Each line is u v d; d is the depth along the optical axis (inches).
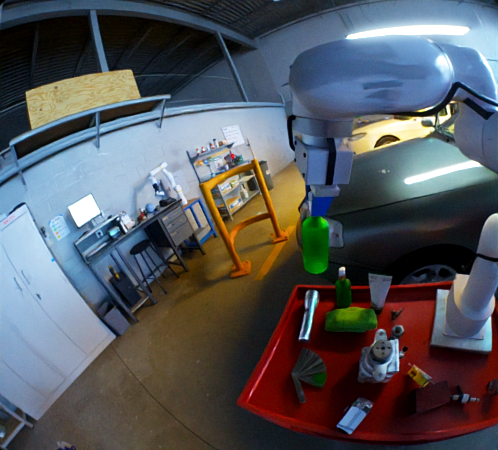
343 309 18.31
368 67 3.98
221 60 267.48
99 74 62.14
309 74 4.84
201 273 98.43
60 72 102.45
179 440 27.05
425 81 3.41
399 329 13.75
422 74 3.30
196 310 73.96
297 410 11.49
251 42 236.09
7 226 34.65
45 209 59.10
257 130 218.34
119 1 62.75
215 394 39.46
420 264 28.58
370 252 33.93
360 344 14.89
